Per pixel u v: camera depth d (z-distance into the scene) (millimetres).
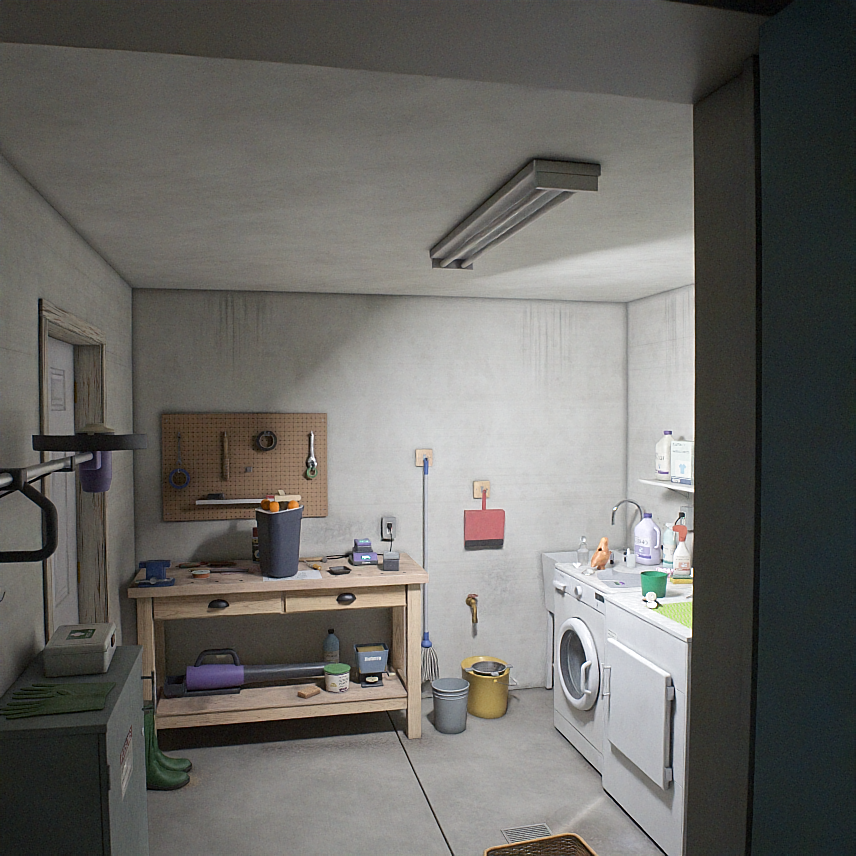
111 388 3549
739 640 658
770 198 535
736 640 662
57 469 1735
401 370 4521
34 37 574
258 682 4175
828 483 484
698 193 713
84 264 2970
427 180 2241
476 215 2562
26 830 1720
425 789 3466
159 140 1879
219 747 3898
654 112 1712
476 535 4577
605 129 1822
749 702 624
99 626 2265
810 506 500
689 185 2279
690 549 4153
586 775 3587
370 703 3983
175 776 3471
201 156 2006
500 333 4654
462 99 1646
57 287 2550
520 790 3450
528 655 4747
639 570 3916
